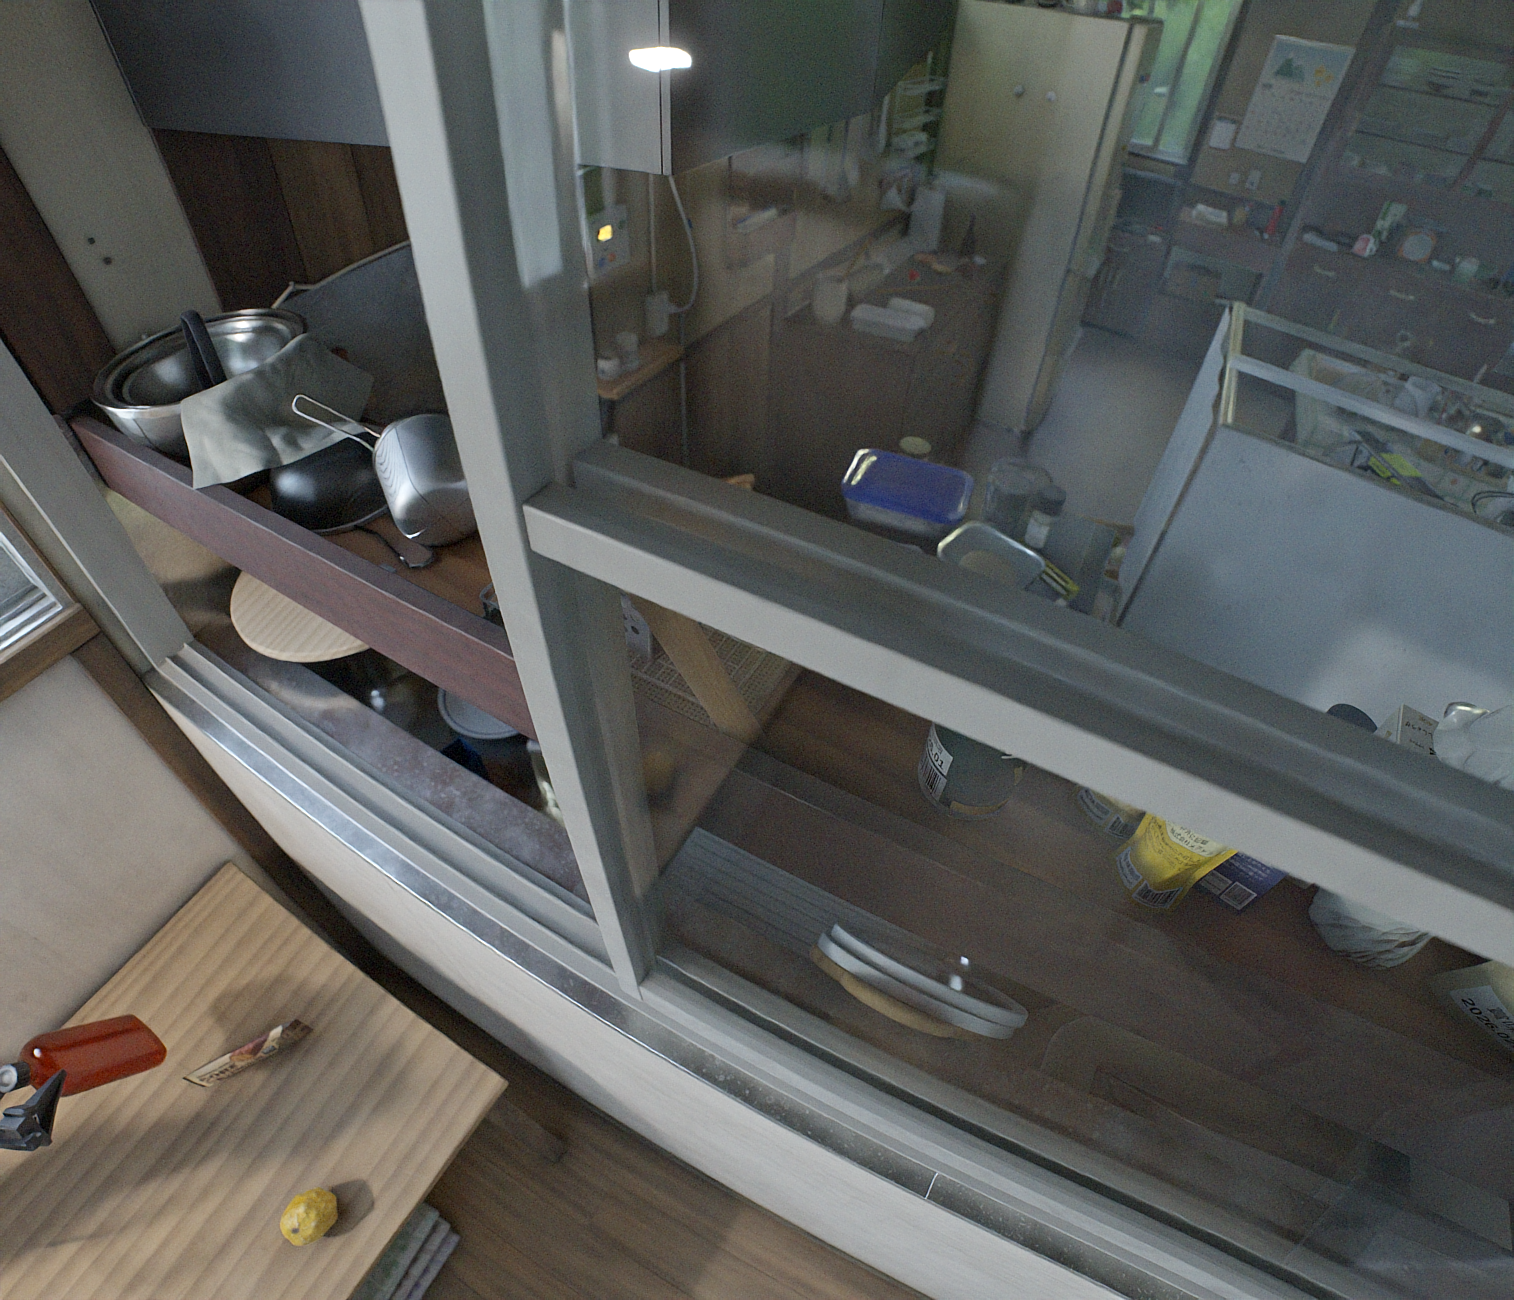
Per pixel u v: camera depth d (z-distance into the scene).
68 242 0.698
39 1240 0.816
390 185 1.023
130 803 1.020
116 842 1.016
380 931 1.316
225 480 0.675
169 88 0.652
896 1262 1.091
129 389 0.732
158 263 0.788
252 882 1.201
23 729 0.840
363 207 1.000
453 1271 1.324
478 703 0.619
